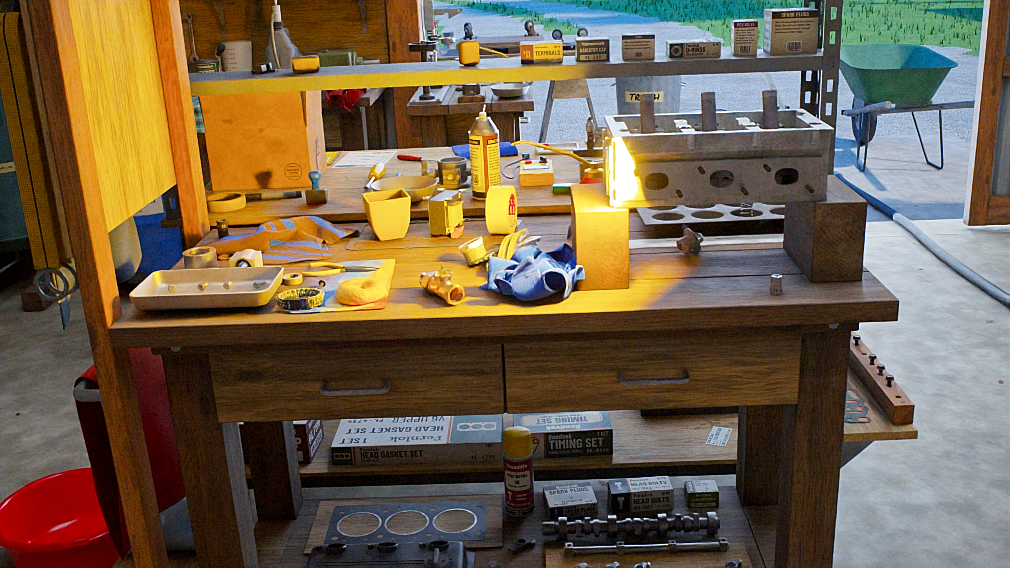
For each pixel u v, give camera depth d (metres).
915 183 5.794
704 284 1.728
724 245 1.934
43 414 3.340
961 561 2.355
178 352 1.703
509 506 2.270
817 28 2.122
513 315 1.632
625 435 2.573
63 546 2.338
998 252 4.535
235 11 4.472
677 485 2.749
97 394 1.724
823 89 2.113
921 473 2.745
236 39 4.512
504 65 2.147
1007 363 3.397
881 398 1.861
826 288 1.682
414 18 4.354
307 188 2.303
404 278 1.827
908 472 2.754
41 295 1.661
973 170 4.766
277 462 2.249
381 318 1.639
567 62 2.151
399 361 1.724
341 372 1.732
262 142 2.429
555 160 2.632
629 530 2.157
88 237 1.607
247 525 1.922
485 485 2.794
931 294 4.061
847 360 1.735
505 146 2.714
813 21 2.117
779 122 1.810
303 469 2.474
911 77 5.938
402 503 2.334
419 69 2.146
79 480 2.679
